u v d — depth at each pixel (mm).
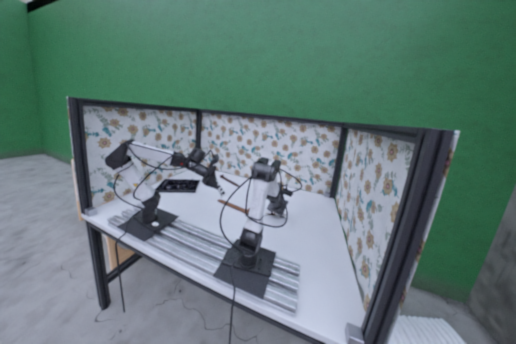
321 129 1272
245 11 1427
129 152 646
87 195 803
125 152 630
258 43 1426
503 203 988
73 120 712
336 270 636
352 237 728
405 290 347
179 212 918
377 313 369
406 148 431
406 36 1063
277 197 774
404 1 1040
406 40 1066
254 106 1515
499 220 1005
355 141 967
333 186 1253
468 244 1079
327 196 1278
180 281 1151
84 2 2224
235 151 1549
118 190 985
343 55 1213
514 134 932
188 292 1083
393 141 514
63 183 2285
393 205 449
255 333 899
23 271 1063
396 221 358
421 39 1036
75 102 709
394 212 440
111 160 614
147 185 719
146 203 709
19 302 894
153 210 744
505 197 981
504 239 967
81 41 2359
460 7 946
